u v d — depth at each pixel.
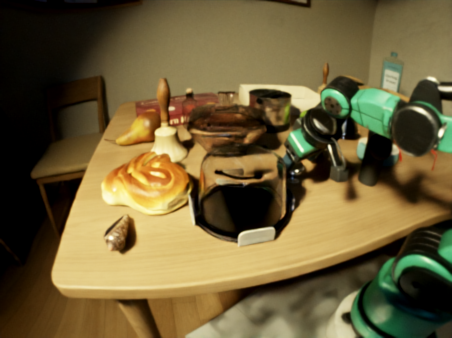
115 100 1.377
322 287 0.440
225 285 0.283
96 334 0.760
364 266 0.473
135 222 0.355
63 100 1.225
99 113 1.292
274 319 0.385
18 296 0.863
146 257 0.301
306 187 0.439
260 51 1.422
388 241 0.338
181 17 1.218
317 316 0.382
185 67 1.383
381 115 0.223
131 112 0.788
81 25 1.080
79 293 0.248
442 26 1.036
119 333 0.780
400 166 0.512
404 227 0.338
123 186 0.365
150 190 0.357
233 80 1.485
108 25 1.128
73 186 1.573
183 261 0.300
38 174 0.969
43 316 0.798
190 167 0.491
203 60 1.384
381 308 0.250
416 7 1.133
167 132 0.493
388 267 0.277
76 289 0.243
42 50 1.087
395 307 0.232
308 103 0.761
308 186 0.442
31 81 1.148
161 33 1.243
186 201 0.391
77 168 1.032
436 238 0.220
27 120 1.250
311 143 0.336
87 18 1.071
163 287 0.265
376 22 1.392
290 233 0.344
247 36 1.358
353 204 0.396
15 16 1.001
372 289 0.277
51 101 1.182
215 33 1.313
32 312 0.810
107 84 1.314
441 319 0.215
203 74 1.428
